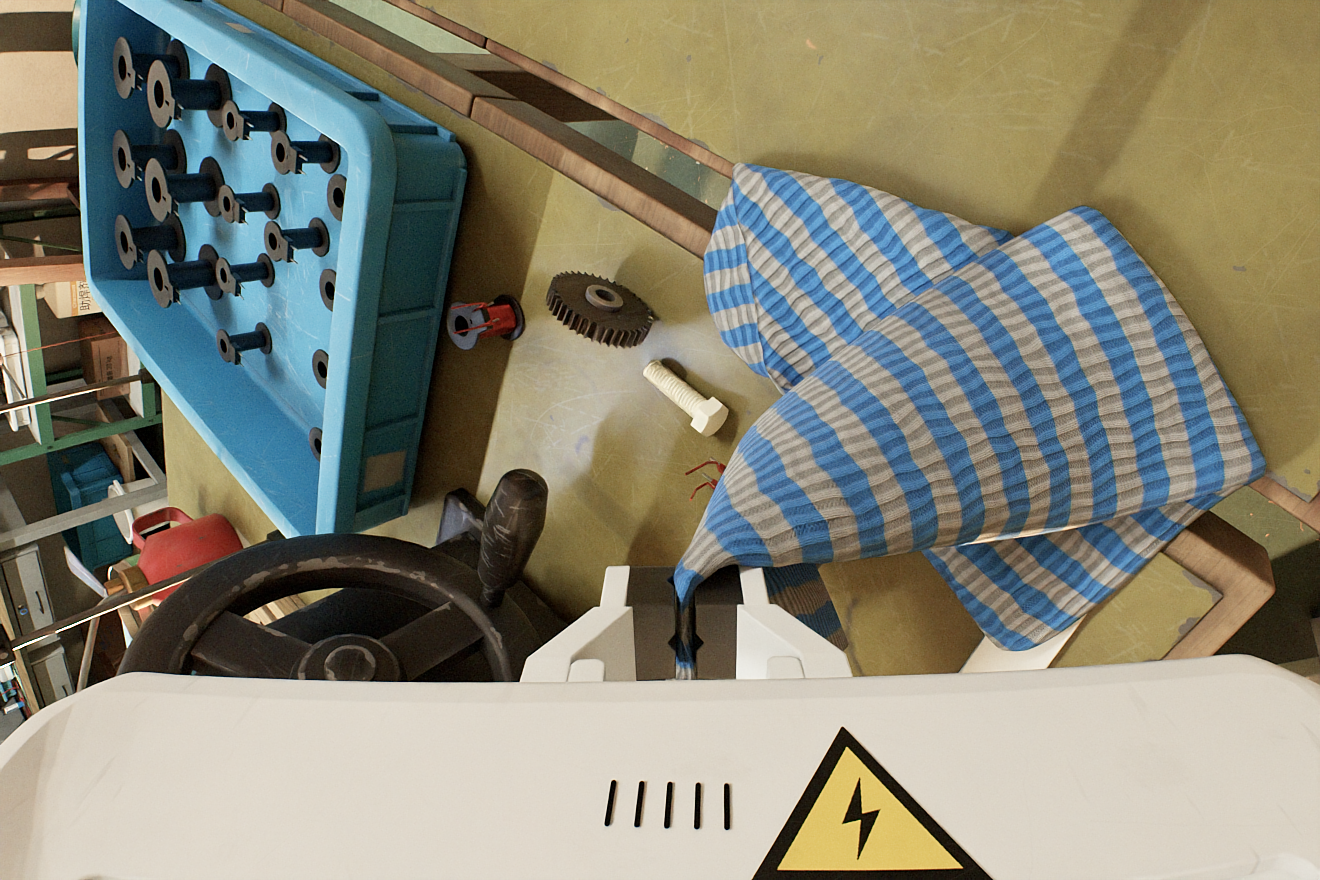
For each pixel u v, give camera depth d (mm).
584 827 82
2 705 2776
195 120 452
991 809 82
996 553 225
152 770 88
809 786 87
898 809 83
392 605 331
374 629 317
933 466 166
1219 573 200
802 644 125
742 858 78
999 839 78
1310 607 762
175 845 77
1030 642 223
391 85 346
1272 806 78
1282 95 160
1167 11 170
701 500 304
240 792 85
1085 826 79
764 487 159
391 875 76
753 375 273
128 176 453
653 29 257
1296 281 170
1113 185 190
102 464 2694
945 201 217
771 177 230
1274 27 156
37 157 2102
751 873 76
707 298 272
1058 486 178
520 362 345
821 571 279
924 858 76
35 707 2436
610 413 321
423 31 1328
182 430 639
